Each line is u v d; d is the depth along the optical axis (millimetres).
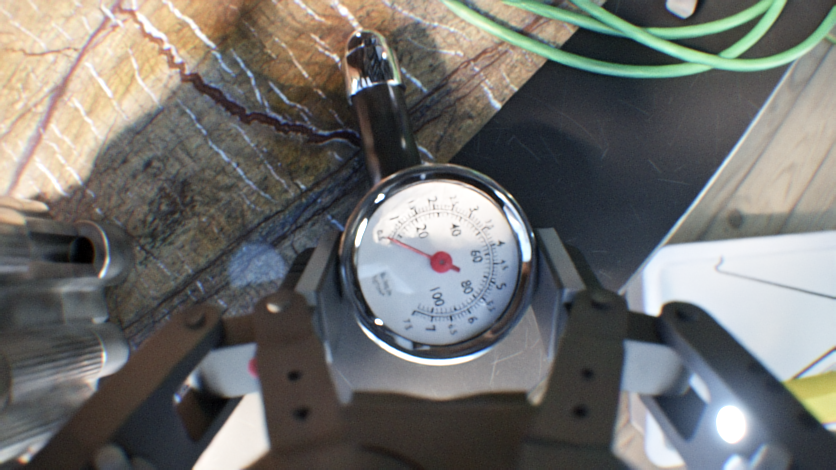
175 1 167
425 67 157
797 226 842
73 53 170
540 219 153
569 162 154
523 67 155
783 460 54
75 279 130
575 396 66
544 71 158
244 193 158
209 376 96
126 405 72
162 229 159
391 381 152
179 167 161
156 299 157
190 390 102
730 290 752
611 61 156
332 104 159
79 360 115
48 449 61
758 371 71
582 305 96
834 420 598
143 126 163
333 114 158
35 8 174
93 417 69
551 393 67
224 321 104
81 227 143
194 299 156
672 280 763
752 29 153
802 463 53
